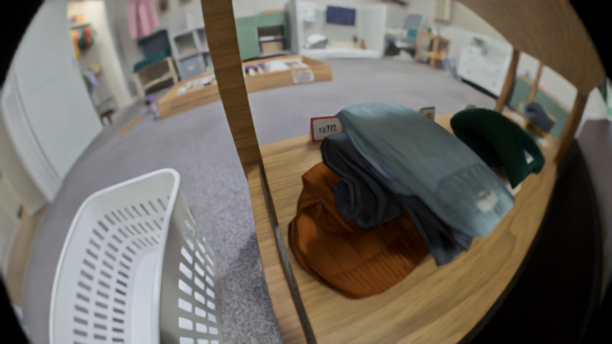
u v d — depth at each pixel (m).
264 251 0.209
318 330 0.132
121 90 1.885
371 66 1.972
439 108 1.065
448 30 1.961
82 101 0.966
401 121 0.154
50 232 0.373
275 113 0.979
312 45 2.210
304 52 2.151
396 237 0.182
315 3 2.255
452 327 0.112
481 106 1.249
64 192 0.627
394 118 0.158
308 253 0.180
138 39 1.621
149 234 0.372
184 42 2.033
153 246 0.401
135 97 2.113
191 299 0.226
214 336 0.252
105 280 0.240
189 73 2.165
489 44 1.401
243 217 0.508
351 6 2.397
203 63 2.207
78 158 0.988
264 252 0.208
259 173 0.306
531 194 0.207
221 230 0.478
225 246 0.443
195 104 1.186
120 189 0.278
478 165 0.111
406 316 0.131
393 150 0.124
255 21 1.964
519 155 0.143
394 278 0.150
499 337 0.088
